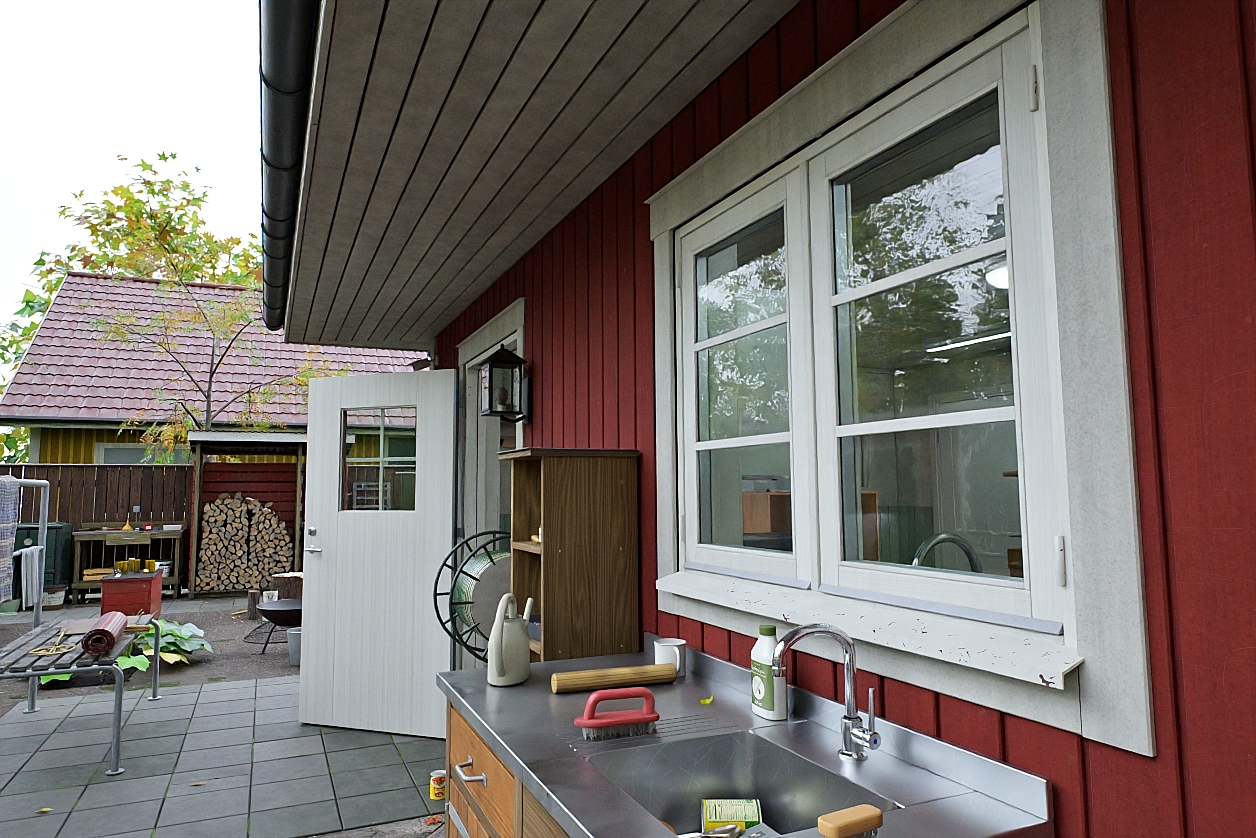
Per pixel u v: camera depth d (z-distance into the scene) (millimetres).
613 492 2358
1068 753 1113
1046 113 1165
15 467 10245
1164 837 992
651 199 2355
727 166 1985
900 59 1442
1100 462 1073
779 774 1439
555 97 2157
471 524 4549
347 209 3001
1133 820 1027
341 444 4784
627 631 2337
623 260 2585
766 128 1831
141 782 3780
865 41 1529
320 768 3953
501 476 5533
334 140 2410
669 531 2208
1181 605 982
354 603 4642
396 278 3981
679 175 2178
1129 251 1056
